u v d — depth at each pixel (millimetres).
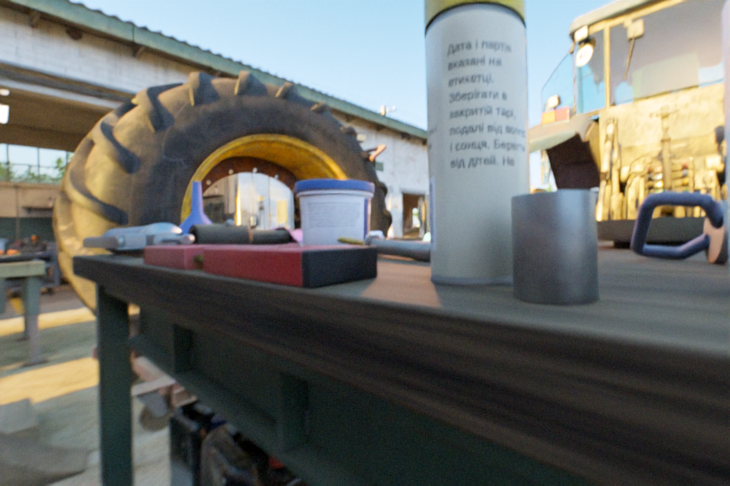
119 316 760
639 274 206
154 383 1550
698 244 264
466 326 121
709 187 2496
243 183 6070
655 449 87
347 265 204
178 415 768
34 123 6614
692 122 2800
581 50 3392
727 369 78
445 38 183
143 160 1528
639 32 3007
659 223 387
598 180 4247
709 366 80
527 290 136
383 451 284
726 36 141
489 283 177
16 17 4040
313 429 347
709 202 225
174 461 759
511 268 181
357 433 304
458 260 181
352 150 2491
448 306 133
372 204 2638
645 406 88
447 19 182
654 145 2971
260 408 418
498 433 114
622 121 3112
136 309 1505
